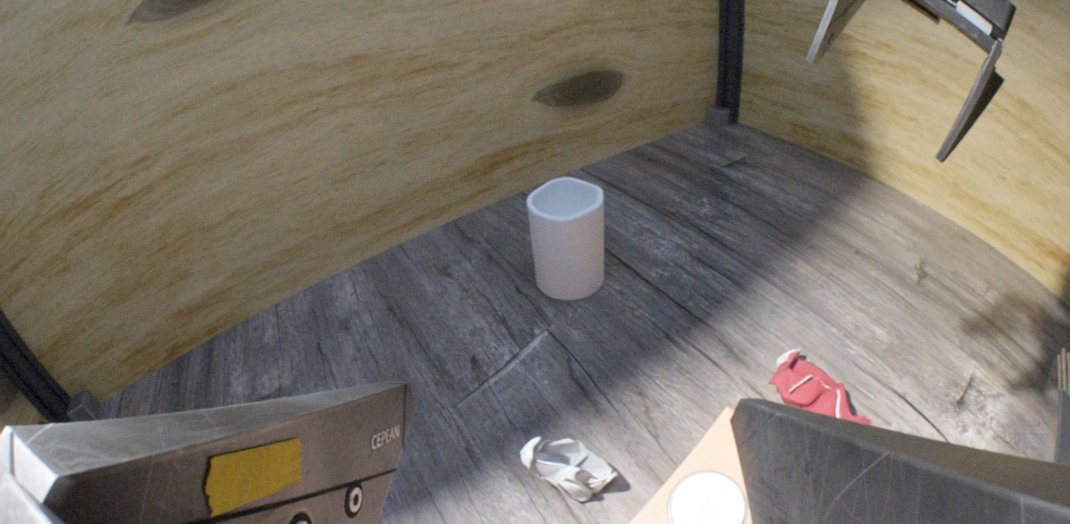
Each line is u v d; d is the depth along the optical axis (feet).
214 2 0.945
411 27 1.392
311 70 1.278
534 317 1.395
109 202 1.027
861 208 1.662
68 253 0.974
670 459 0.947
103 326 1.177
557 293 1.428
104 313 1.163
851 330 1.130
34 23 0.514
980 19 0.279
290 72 1.238
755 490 0.275
